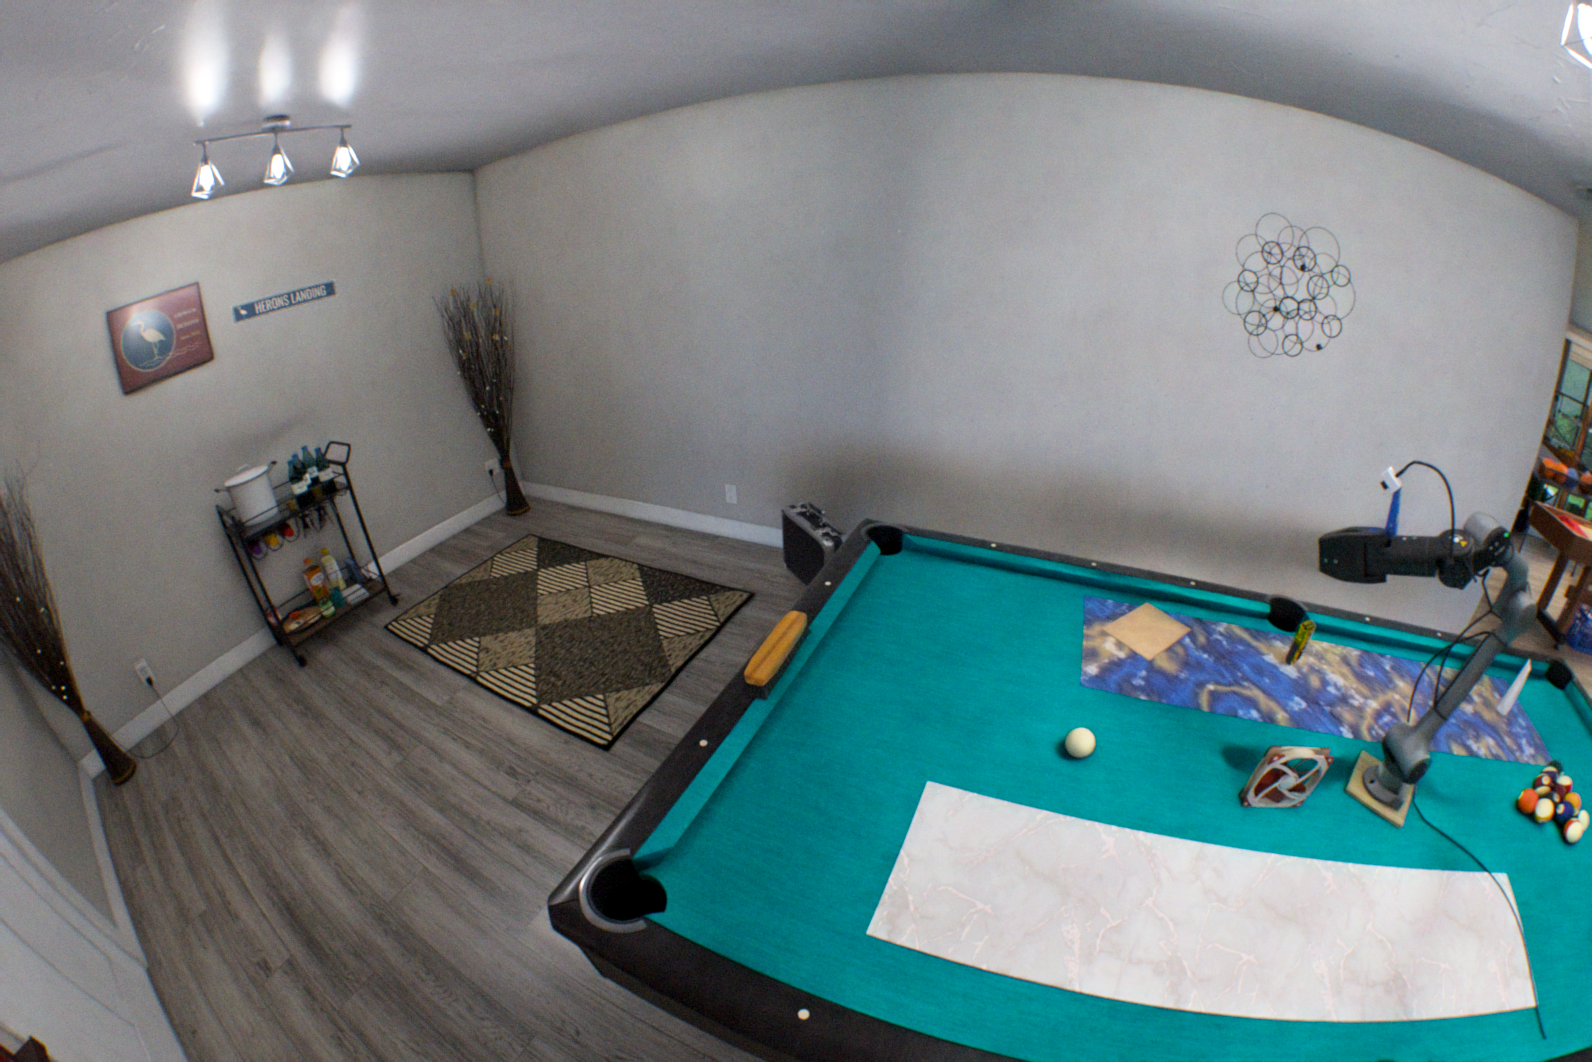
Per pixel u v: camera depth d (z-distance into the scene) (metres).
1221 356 1.898
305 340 2.344
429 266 2.925
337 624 2.629
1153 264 1.870
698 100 2.232
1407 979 0.431
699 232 2.609
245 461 2.175
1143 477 2.262
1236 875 0.703
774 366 2.787
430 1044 0.984
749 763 1.021
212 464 2.006
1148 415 2.142
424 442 3.212
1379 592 1.904
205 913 1.100
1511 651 0.930
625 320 3.024
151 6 0.330
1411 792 0.720
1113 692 1.125
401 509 3.145
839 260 2.409
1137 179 1.744
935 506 2.765
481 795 1.757
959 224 2.128
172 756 1.649
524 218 2.982
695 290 2.768
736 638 2.554
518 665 2.374
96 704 1.461
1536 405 1.182
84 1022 0.360
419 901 1.364
